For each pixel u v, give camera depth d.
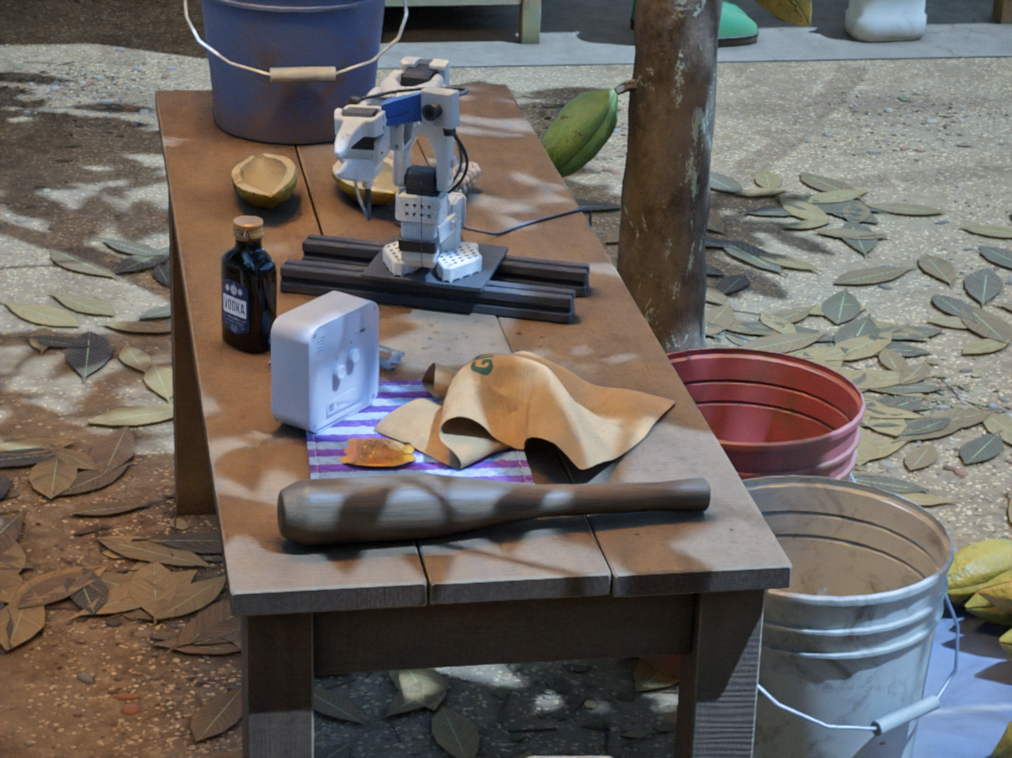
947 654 3.362
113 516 3.673
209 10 3.276
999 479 3.882
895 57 6.061
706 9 3.786
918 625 2.803
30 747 3.085
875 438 4.010
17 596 3.425
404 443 2.439
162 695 3.209
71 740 3.103
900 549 2.976
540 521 2.304
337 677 3.263
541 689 3.246
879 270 4.700
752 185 5.154
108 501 3.704
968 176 5.250
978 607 3.400
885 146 5.423
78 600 3.421
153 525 3.650
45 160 5.164
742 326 4.424
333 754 3.081
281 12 3.214
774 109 5.650
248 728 2.244
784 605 2.745
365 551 2.237
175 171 3.193
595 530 2.292
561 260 2.938
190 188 3.134
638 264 3.918
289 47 3.237
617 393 2.559
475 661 2.280
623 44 6.096
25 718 3.147
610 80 5.823
